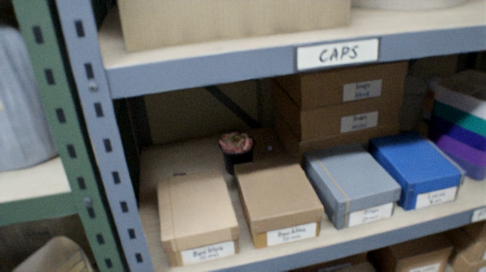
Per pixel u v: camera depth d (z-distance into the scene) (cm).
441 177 70.9
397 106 86.6
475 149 77.8
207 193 71.1
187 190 72.2
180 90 97.7
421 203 73.4
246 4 50.6
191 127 103.0
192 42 51.4
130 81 46.9
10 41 50.3
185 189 72.5
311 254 67.8
